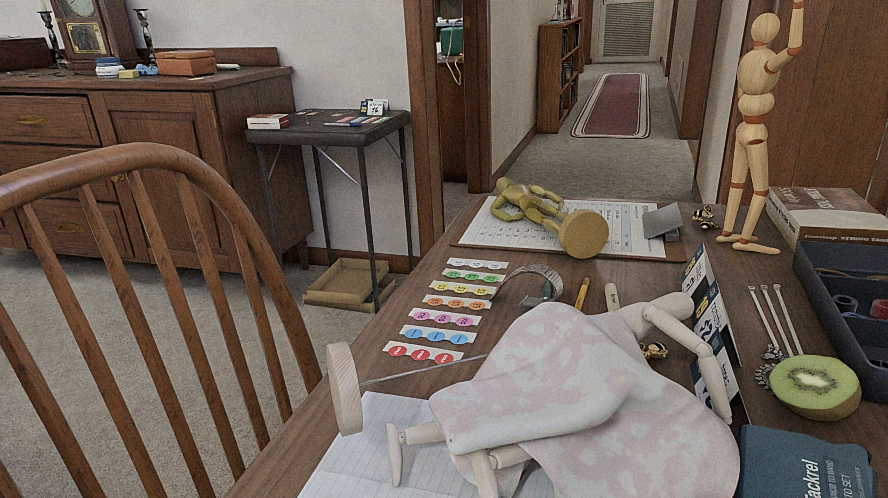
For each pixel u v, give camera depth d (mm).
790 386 457
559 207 858
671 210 841
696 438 366
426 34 2056
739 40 2245
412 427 427
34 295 2405
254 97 2021
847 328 516
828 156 1888
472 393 405
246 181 2015
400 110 2118
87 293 2400
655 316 465
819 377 450
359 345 585
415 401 498
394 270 2439
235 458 615
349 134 1780
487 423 363
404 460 435
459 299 665
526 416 370
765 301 634
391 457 410
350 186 2356
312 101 2257
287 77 2201
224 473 1431
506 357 441
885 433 445
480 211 931
